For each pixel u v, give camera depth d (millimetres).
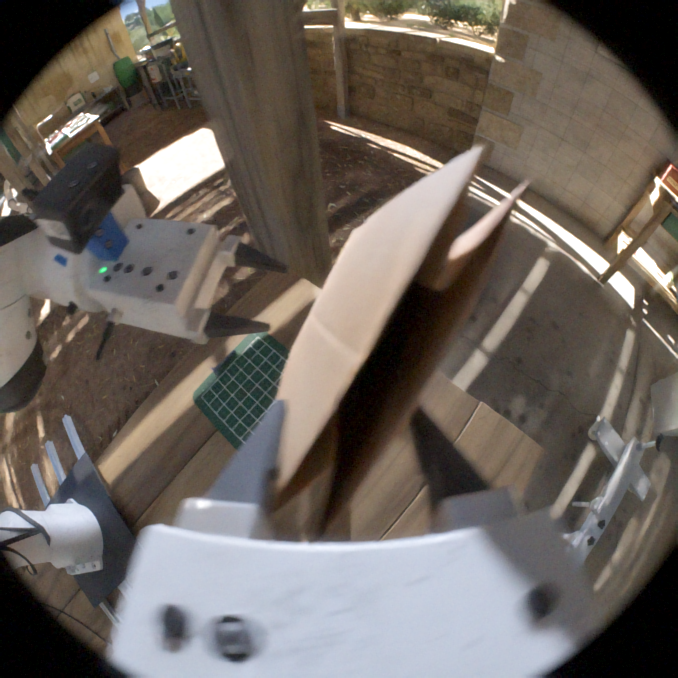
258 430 92
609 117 998
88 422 1346
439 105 1941
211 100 440
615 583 717
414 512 453
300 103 489
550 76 1099
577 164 1479
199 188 2183
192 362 603
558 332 1419
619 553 803
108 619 324
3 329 133
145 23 2321
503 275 1604
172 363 1484
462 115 1880
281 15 296
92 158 122
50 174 3508
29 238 150
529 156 1753
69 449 1269
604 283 1528
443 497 66
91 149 123
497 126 1742
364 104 2401
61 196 107
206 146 2564
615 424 1144
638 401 1171
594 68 805
